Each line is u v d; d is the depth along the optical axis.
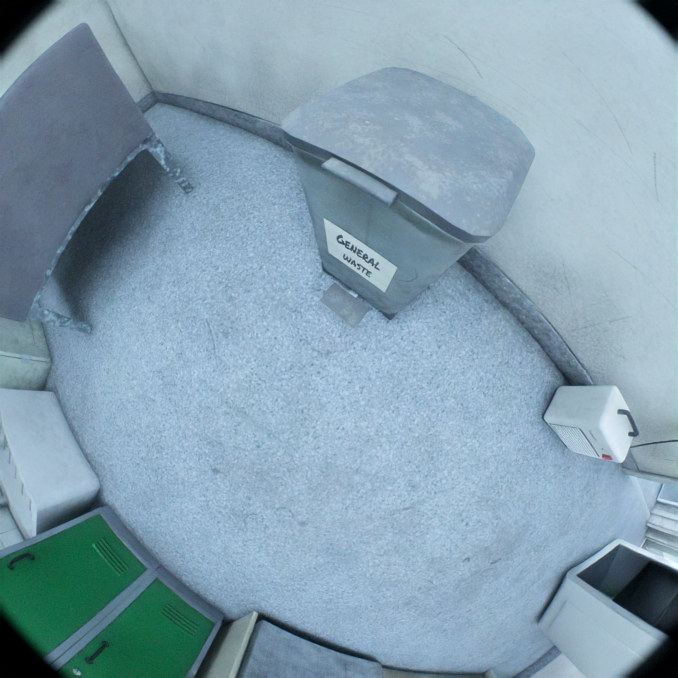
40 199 0.220
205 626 0.342
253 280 0.642
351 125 0.190
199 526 0.520
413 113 0.198
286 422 0.584
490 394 0.603
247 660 0.237
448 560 0.515
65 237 0.359
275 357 0.610
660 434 0.301
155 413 0.574
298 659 0.306
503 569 0.497
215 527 0.523
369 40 0.242
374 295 0.516
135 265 0.648
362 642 0.437
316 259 0.654
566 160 0.225
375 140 0.187
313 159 0.233
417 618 0.464
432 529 0.537
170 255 0.654
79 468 0.463
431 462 0.572
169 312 0.623
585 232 0.289
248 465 0.562
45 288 0.632
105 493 0.509
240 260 0.651
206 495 0.541
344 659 0.360
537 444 0.578
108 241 0.667
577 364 0.527
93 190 0.361
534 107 0.194
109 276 0.641
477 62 0.188
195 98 0.692
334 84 0.387
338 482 0.561
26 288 0.283
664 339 0.224
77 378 0.575
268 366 0.606
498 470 0.566
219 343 0.612
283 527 0.534
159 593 0.352
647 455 0.380
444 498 0.554
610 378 0.437
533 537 0.517
